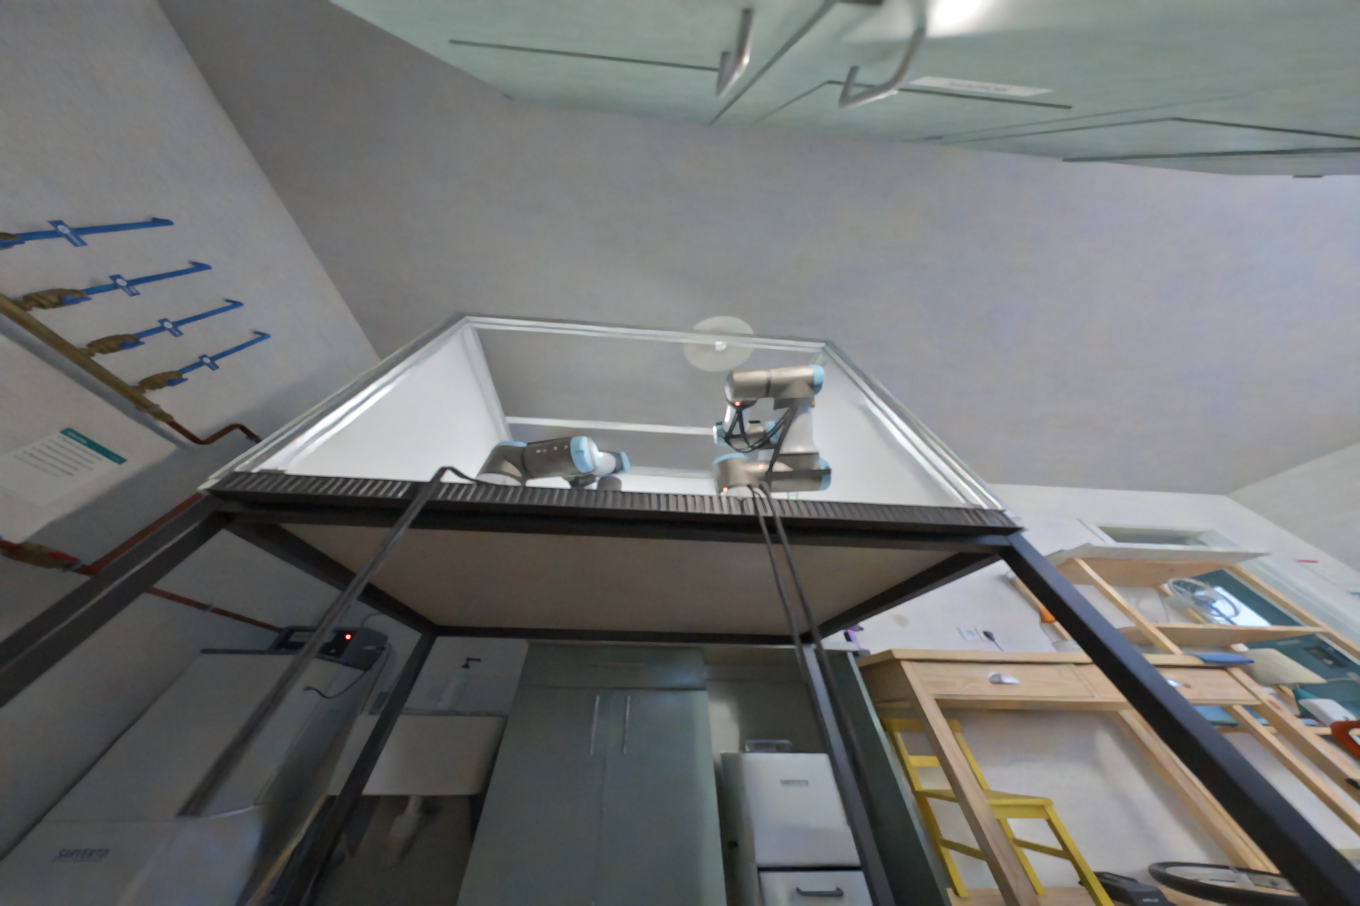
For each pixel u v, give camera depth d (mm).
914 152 1244
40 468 869
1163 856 1257
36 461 862
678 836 915
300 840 1020
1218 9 247
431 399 1048
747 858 947
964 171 1284
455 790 1027
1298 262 1518
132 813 861
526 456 670
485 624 1104
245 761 989
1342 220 1394
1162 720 386
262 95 1146
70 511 922
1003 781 1389
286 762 1114
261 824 1050
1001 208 1373
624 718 1073
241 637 1363
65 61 857
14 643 346
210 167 1149
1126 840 1282
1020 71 393
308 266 1504
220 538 1265
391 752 1075
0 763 848
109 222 947
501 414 1498
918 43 322
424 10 375
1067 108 507
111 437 983
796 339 1202
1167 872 1096
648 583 789
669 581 778
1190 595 1890
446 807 1225
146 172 1007
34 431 857
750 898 906
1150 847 1272
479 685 1492
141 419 1039
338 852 1120
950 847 1115
